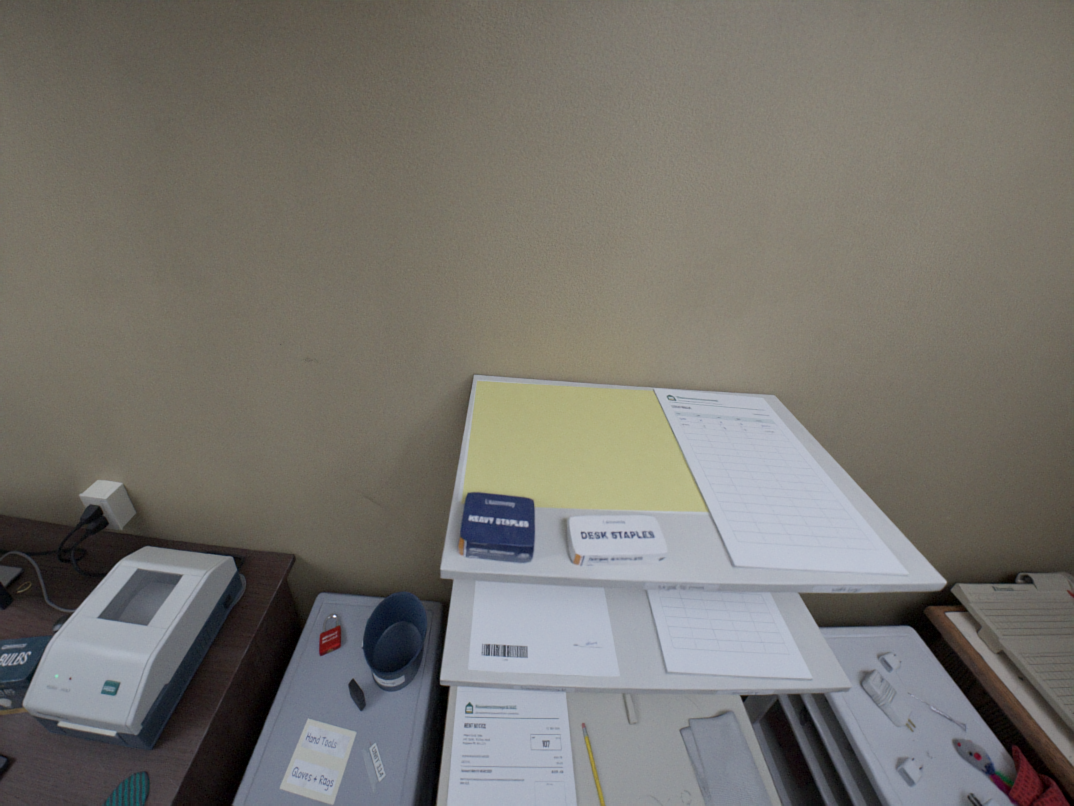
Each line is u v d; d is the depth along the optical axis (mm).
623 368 636
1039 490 756
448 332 612
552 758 552
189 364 640
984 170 515
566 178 524
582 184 527
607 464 484
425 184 528
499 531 364
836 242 555
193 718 558
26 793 452
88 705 485
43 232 554
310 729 609
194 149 511
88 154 512
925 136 500
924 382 648
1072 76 469
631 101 488
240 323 609
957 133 498
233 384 654
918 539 807
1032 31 451
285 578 781
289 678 669
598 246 559
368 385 652
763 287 582
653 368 636
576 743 573
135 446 713
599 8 451
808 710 753
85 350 632
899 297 588
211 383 654
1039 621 736
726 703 630
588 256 565
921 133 499
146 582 675
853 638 799
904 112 489
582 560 360
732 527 410
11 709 516
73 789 465
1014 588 791
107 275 580
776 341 617
